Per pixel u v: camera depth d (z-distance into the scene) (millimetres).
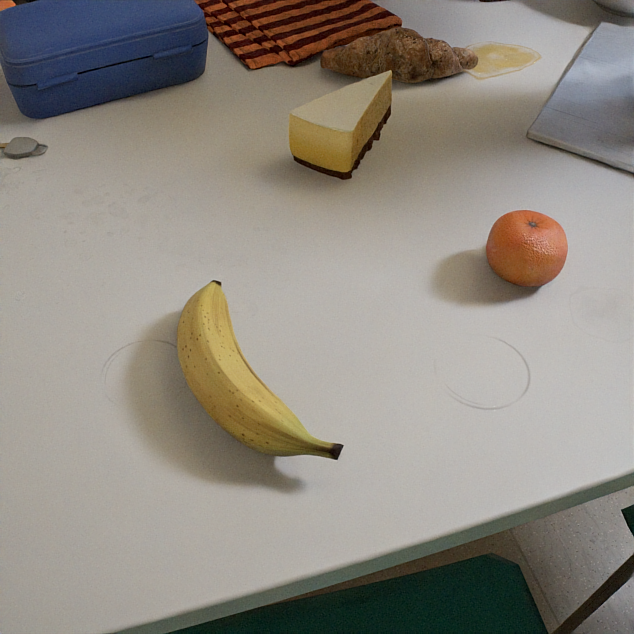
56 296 571
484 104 762
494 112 752
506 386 516
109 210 640
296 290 577
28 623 400
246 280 584
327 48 831
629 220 639
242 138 714
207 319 506
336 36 814
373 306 566
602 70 801
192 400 506
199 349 488
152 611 407
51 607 407
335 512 451
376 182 669
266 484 463
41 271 589
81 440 483
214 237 617
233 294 573
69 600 410
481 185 668
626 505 1262
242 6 879
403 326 553
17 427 489
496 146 710
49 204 646
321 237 618
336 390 513
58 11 744
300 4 883
